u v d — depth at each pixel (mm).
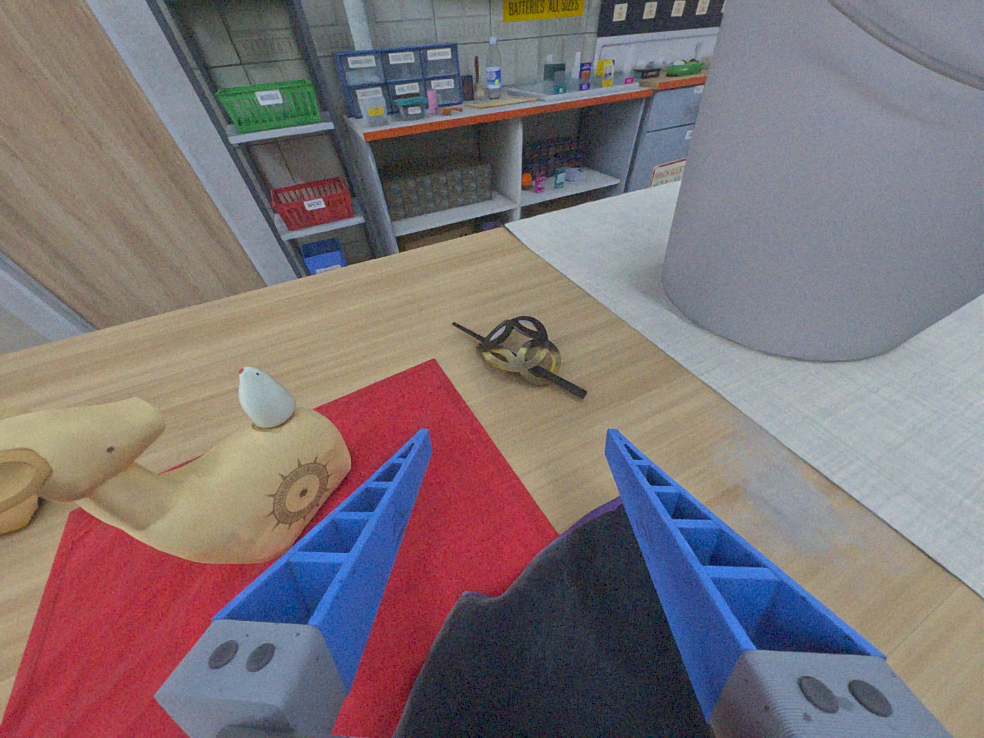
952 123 149
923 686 142
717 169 235
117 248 1632
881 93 156
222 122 1444
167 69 1292
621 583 171
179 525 131
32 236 1482
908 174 166
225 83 1374
